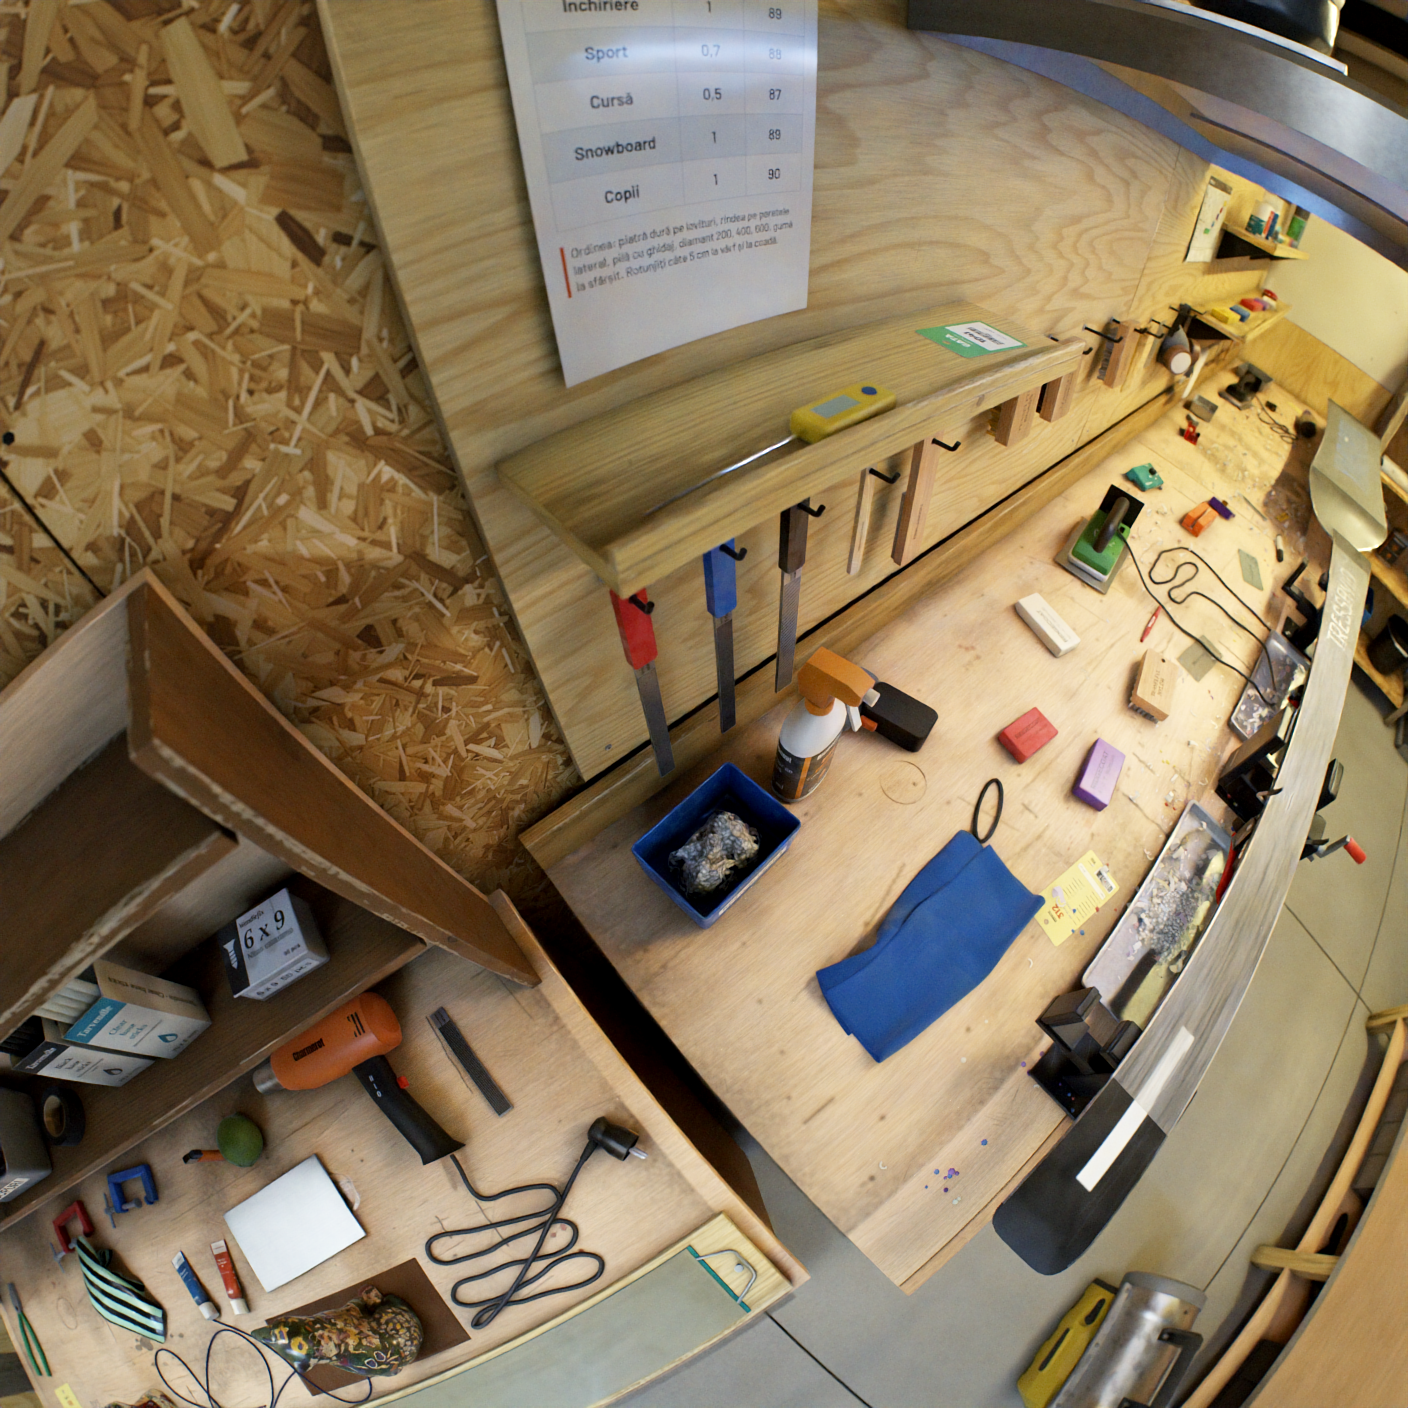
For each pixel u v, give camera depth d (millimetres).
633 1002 1461
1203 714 810
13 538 173
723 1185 534
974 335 434
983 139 334
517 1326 439
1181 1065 406
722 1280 460
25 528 176
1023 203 422
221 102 115
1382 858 1413
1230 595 958
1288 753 576
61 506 185
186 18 73
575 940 1139
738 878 711
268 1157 527
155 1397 268
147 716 174
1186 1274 866
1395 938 1237
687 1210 519
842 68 238
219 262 171
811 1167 539
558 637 491
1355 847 547
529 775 640
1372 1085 990
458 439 311
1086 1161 375
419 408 299
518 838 718
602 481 318
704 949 679
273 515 281
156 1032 314
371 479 310
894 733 796
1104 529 900
